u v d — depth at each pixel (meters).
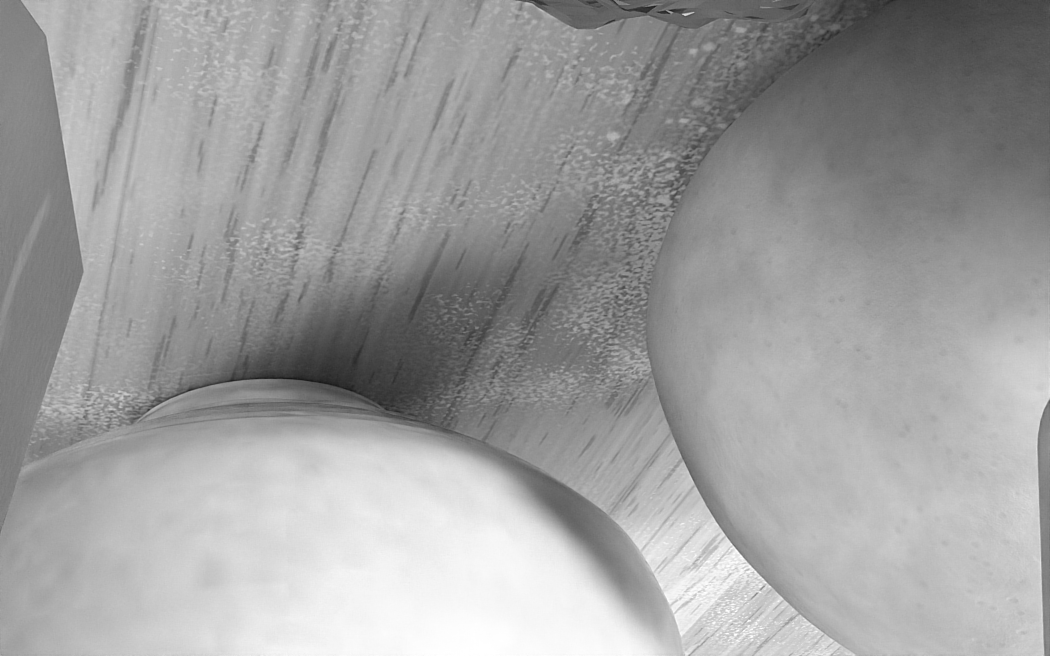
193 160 0.209
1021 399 0.169
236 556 0.193
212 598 0.190
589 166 0.219
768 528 0.200
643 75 0.205
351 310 0.241
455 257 0.233
